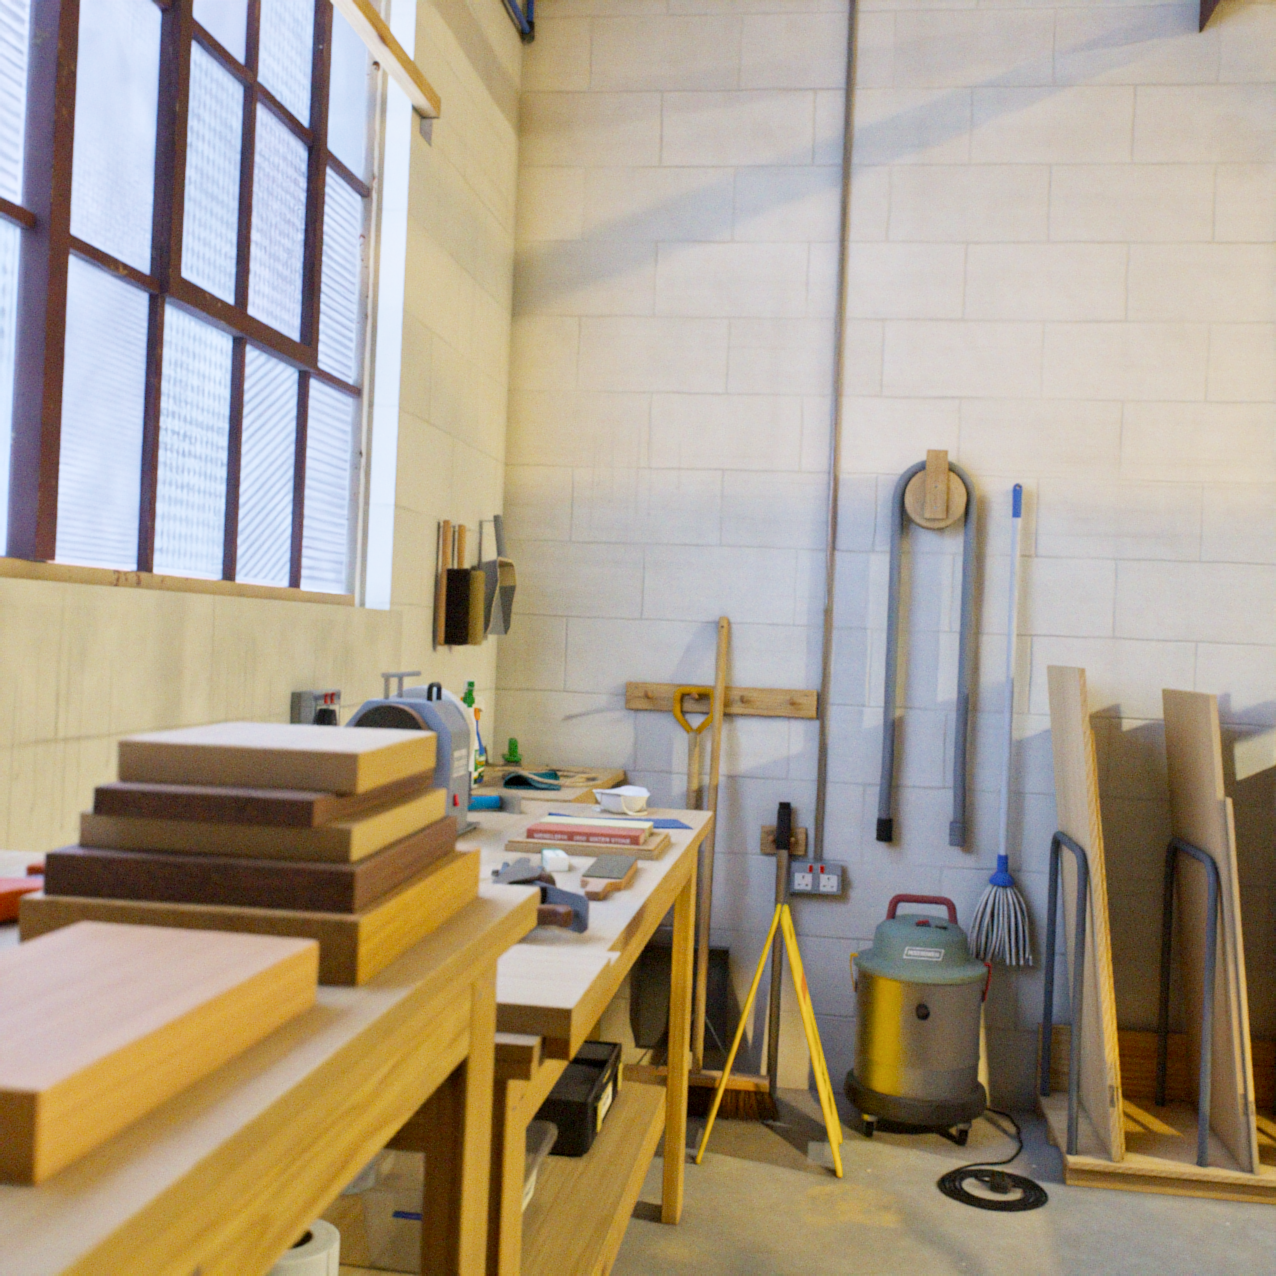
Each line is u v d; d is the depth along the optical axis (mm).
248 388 2600
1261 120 3881
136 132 2161
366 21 2742
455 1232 1195
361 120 3131
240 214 2524
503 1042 1317
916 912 3989
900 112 4020
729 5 4093
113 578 2095
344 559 3140
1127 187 3929
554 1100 2629
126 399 2165
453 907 1160
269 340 2600
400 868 1044
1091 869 3382
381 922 960
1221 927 3388
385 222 3171
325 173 2839
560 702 4140
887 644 3954
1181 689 3894
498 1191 1346
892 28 4026
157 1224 575
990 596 3970
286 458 2790
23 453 1870
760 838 4036
